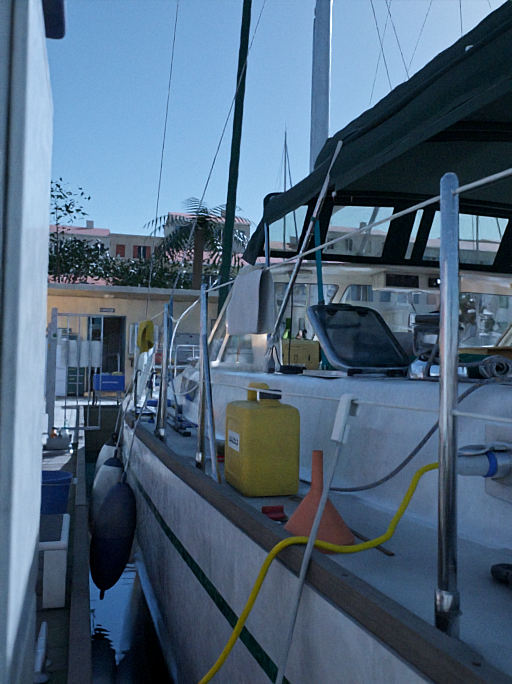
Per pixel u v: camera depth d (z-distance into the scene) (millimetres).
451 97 1808
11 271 408
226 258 10048
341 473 1888
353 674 891
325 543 1110
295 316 17989
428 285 4247
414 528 1428
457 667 689
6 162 413
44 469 4732
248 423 1728
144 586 2923
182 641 1929
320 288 2604
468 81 1734
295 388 2331
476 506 1402
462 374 1794
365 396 1886
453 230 830
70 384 14313
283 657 1024
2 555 400
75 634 1753
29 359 486
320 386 2151
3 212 410
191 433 3259
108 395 15081
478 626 893
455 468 819
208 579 1620
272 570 1192
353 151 2394
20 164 412
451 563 812
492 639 851
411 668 765
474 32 3594
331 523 1254
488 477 1298
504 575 1059
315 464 1294
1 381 406
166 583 2159
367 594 886
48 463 5002
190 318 17152
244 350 4309
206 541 1649
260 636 1241
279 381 2514
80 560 2403
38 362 589
